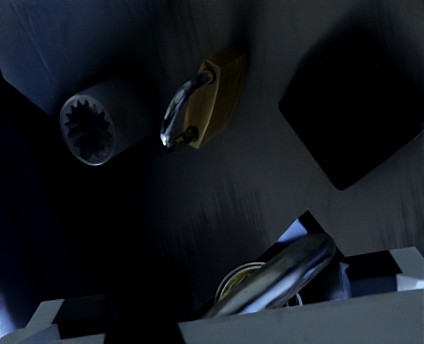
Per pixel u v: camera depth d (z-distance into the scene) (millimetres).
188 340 108
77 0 429
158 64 420
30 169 423
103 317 154
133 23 418
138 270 488
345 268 156
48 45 451
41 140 428
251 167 418
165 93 426
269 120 402
